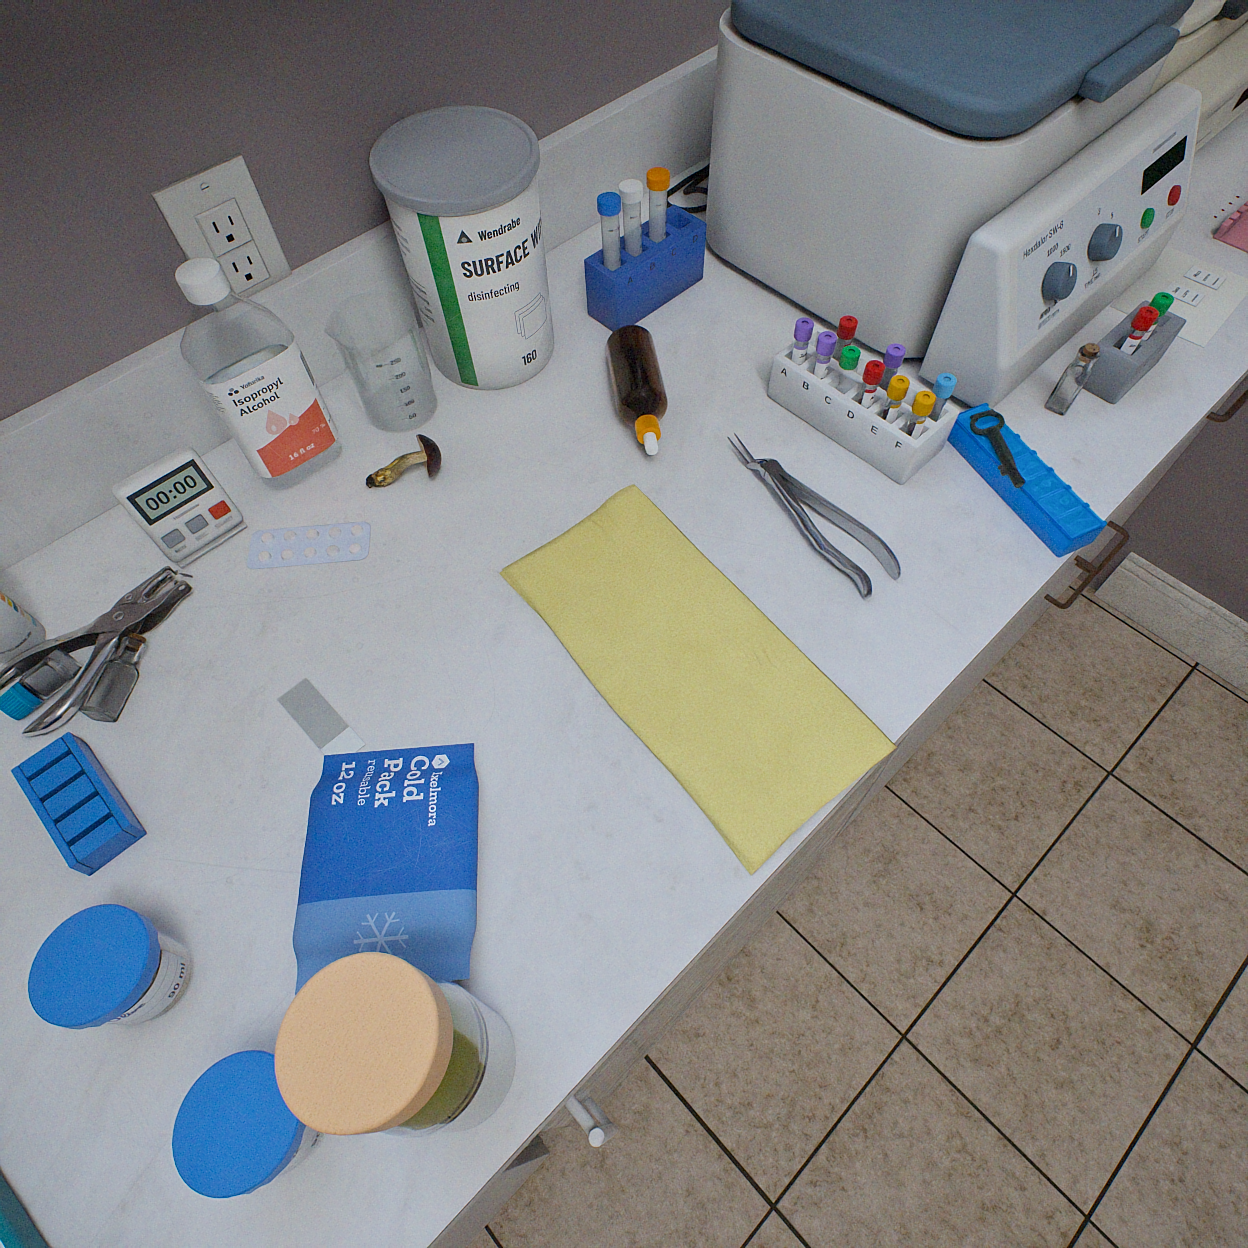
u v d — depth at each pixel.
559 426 0.728
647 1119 1.237
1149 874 1.408
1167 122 0.689
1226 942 1.351
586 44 0.754
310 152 0.639
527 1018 0.484
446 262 0.638
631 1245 1.161
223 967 0.502
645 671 0.595
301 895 0.505
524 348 0.726
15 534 0.645
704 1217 1.175
